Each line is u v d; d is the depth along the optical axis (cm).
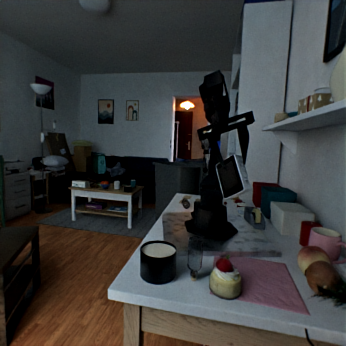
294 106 131.6
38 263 176.4
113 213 313.2
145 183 432.3
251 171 154.8
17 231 161.1
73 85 517.9
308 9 118.7
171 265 56.3
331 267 52.0
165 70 488.2
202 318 52.8
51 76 445.4
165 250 60.3
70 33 332.2
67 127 505.2
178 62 436.1
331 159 88.2
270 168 152.0
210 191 87.2
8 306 130.2
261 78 147.7
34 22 304.5
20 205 324.9
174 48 371.8
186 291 53.4
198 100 711.4
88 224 310.3
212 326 52.4
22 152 385.9
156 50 383.0
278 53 144.2
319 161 97.8
